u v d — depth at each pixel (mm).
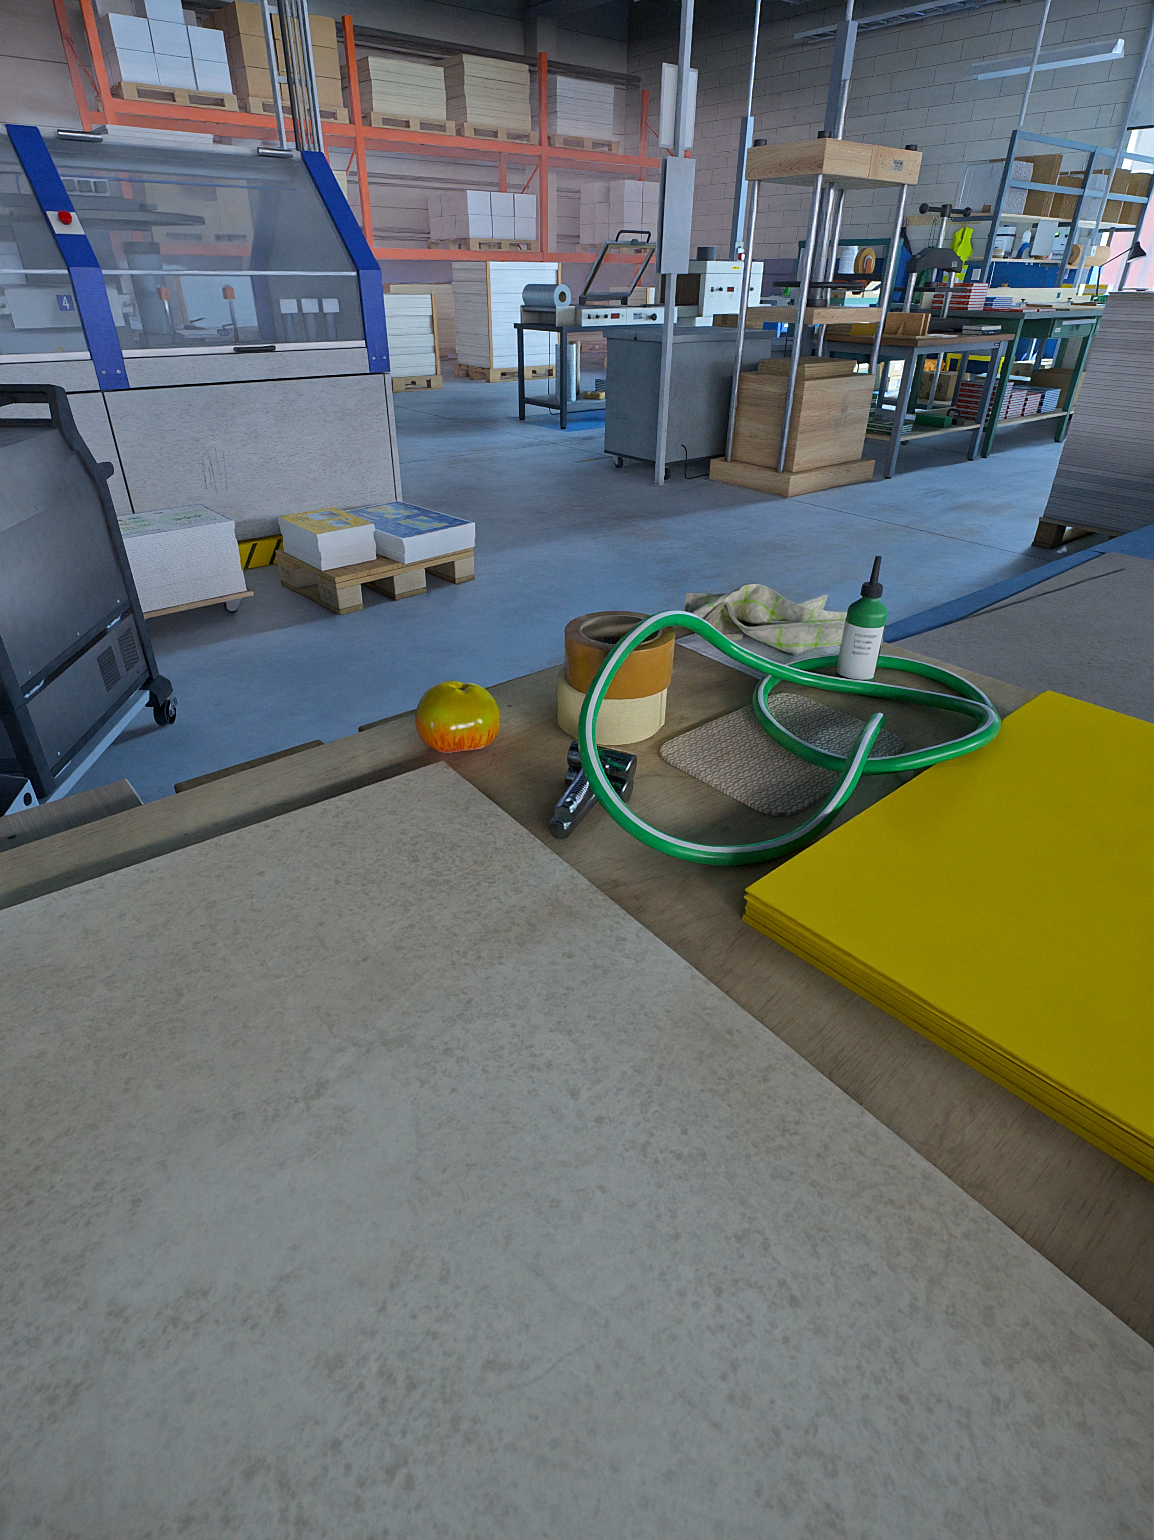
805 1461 316
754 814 712
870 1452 319
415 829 672
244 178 3557
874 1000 526
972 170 6220
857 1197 407
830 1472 313
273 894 601
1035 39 9253
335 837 662
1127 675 1331
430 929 570
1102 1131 436
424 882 614
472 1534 297
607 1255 382
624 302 7313
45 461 1815
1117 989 503
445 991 521
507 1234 390
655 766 780
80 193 3116
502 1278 373
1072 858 615
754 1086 462
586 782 681
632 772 709
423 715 775
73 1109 446
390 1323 357
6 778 1612
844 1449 320
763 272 12782
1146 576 1772
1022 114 5754
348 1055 478
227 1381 337
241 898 597
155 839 674
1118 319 3415
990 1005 491
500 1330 354
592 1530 298
